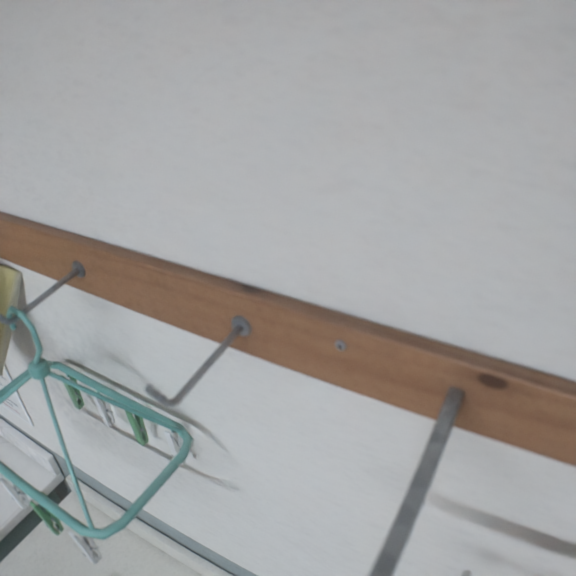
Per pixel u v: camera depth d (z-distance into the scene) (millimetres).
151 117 414
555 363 339
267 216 406
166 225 474
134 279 510
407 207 340
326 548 642
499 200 304
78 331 680
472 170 303
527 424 354
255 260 438
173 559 941
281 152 368
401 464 478
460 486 452
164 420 615
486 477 429
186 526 859
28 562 922
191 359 567
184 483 759
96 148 470
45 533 981
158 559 940
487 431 377
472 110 284
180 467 734
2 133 541
